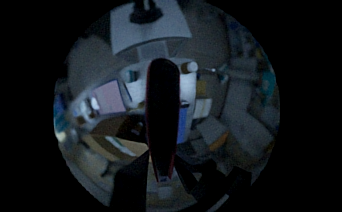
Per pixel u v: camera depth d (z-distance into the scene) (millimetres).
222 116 1706
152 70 65
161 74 59
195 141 2218
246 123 732
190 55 880
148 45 524
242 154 769
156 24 122
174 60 253
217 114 1843
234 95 1078
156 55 620
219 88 1318
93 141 220
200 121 1837
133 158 457
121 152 483
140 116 391
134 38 154
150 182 1232
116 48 157
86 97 228
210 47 747
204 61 946
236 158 970
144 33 148
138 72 260
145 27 125
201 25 412
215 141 984
